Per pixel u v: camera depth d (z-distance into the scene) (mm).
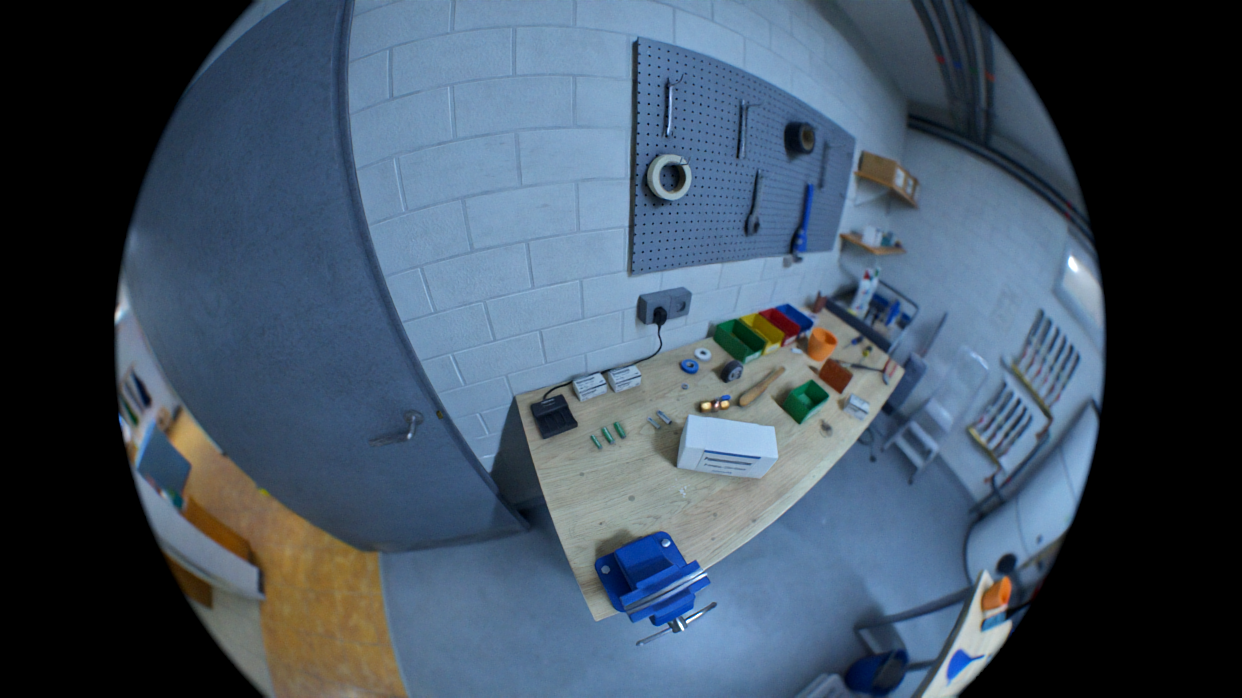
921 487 1079
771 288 1099
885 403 1598
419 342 618
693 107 520
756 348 973
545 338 781
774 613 801
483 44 299
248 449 341
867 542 949
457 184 464
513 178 507
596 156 546
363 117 282
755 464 566
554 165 525
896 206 1178
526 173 512
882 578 723
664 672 647
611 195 617
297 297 303
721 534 501
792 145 649
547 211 582
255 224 186
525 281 659
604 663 699
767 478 599
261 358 297
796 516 1214
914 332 1390
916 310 1219
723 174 667
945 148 639
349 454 539
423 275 539
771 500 550
